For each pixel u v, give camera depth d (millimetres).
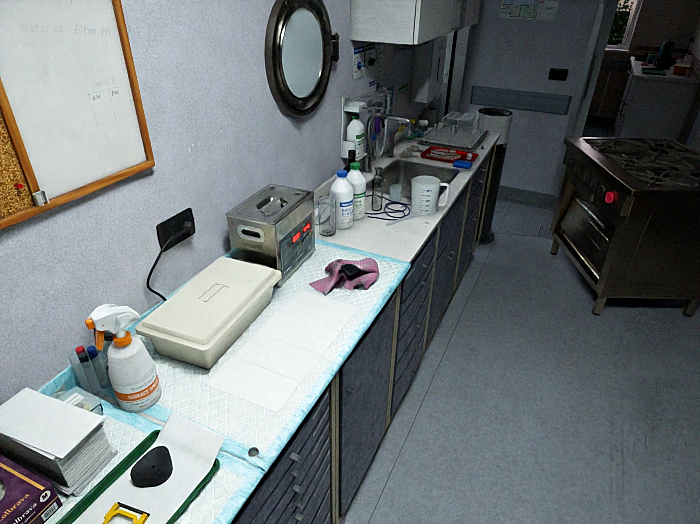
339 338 1314
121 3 1021
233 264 1414
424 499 1869
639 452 2071
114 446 1006
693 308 2868
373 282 1528
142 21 1078
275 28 1484
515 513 1827
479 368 2493
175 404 1106
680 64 4985
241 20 1375
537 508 1846
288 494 1140
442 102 4158
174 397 1123
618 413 2253
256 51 1469
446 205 2080
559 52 3676
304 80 1731
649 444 2107
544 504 1860
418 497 1875
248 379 1174
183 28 1190
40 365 1051
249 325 1348
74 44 941
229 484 937
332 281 1483
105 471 956
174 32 1167
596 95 6469
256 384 1161
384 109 2551
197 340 1134
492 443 2097
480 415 2228
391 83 2562
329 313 1404
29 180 916
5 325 958
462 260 2928
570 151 3090
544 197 4246
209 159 1392
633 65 5428
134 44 1074
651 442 2116
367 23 1946
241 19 1374
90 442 922
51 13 888
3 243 917
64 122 961
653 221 2528
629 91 5514
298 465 1154
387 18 1903
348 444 1539
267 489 1023
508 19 3713
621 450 2078
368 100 2327
